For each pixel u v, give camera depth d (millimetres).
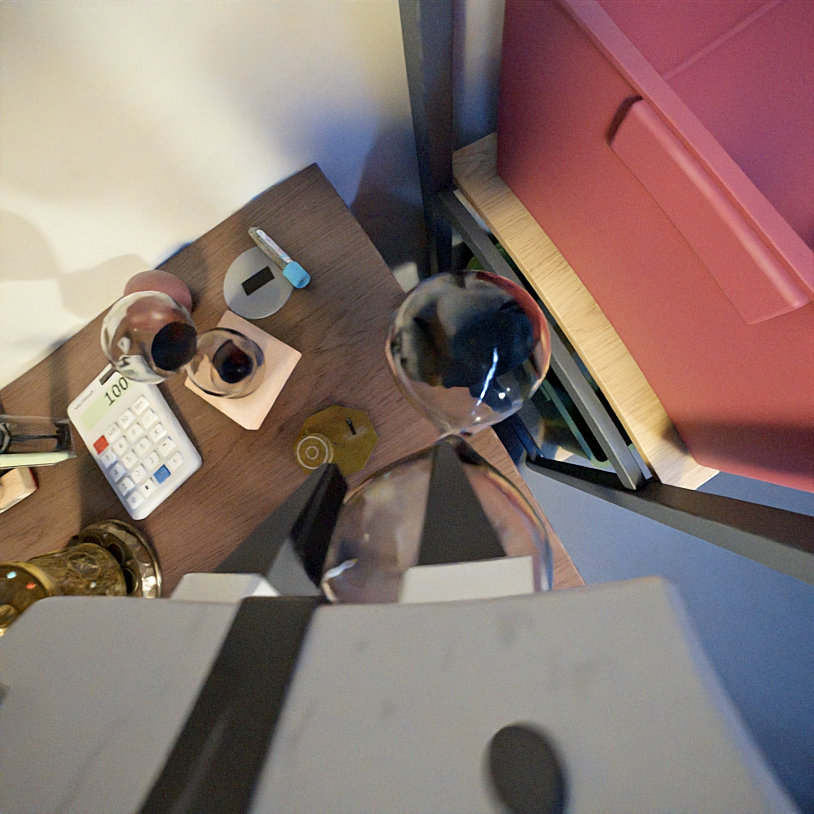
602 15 189
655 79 182
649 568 991
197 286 380
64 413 385
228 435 361
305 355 360
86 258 325
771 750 917
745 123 404
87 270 337
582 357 416
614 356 404
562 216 360
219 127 289
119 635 53
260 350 347
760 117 402
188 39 226
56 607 63
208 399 345
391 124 390
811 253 166
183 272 383
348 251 366
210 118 278
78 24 200
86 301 369
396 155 442
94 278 350
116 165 269
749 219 173
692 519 292
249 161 339
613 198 271
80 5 196
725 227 180
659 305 298
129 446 355
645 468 1019
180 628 50
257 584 77
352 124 363
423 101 310
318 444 341
